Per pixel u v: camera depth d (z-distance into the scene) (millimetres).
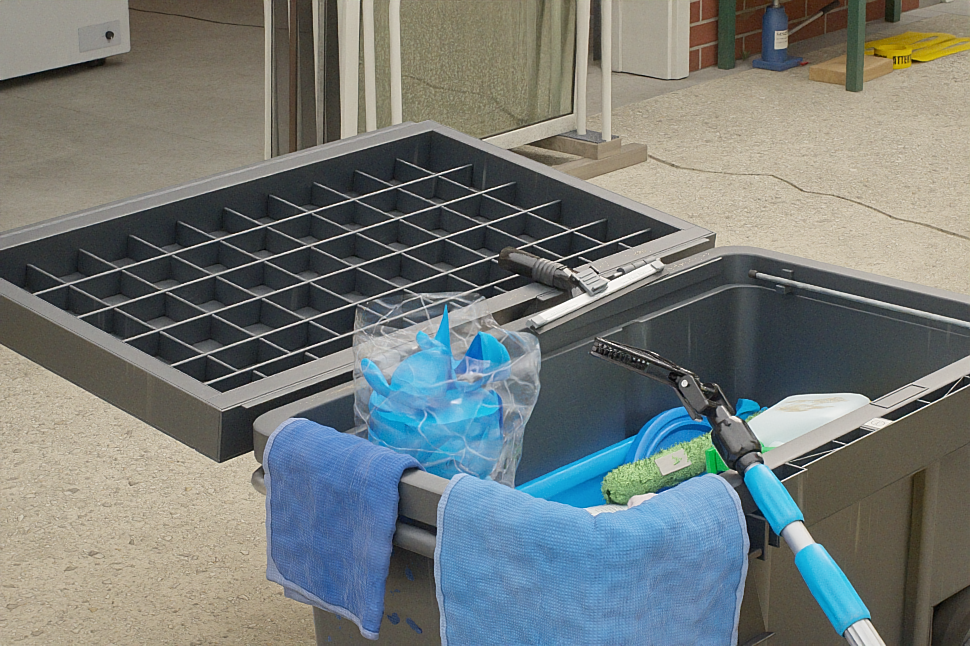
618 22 6935
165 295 3308
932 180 5879
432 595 2817
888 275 5182
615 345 2746
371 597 2766
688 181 5896
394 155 3846
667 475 3320
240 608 3683
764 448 3171
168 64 7166
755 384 3565
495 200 3727
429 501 2724
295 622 3635
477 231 3616
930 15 7689
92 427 4401
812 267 3464
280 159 3714
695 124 6417
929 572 3155
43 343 3141
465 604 2700
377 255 3536
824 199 5735
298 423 2870
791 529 2671
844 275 3429
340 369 3068
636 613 2602
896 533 3094
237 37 7505
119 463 4237
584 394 3326
